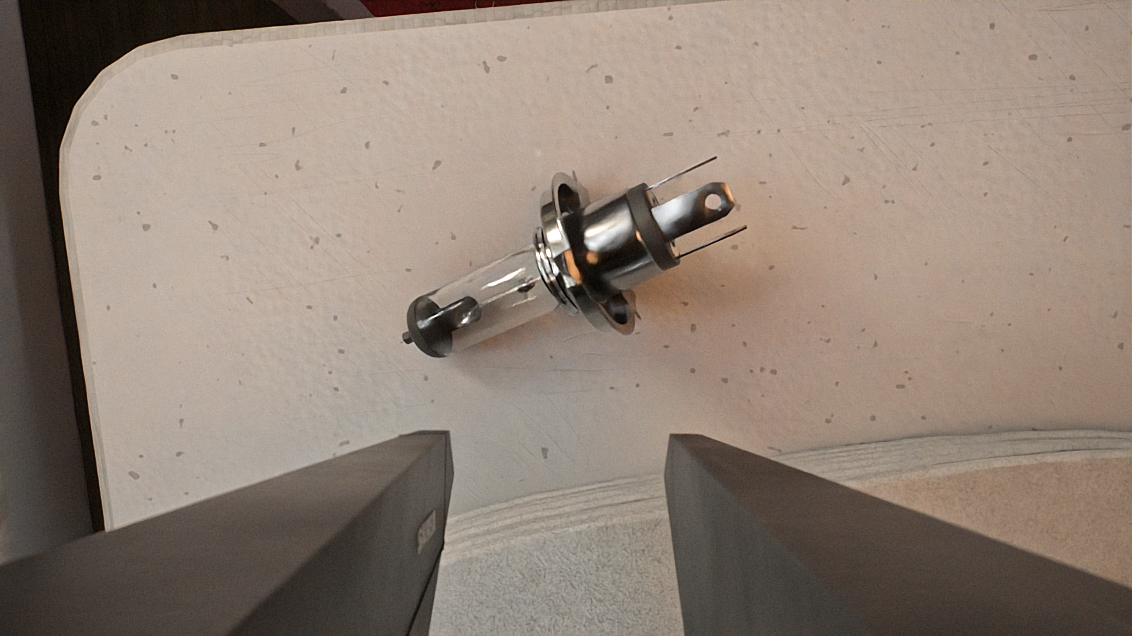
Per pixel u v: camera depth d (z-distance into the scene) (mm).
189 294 209
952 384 208
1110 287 205
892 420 209
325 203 206
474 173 205
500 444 211
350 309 208
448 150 204
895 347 207
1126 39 199
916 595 50
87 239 208
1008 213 203
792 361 208
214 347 210
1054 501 174
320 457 212
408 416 211
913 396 208
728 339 207
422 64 202
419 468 100
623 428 210
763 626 68
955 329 206
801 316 207
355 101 203
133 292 209
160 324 210
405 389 210
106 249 208
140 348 210
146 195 206
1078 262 204
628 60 201
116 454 213
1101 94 200
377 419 211
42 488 223
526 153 204
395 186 205
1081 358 206
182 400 211
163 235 207
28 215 226
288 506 73
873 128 202
